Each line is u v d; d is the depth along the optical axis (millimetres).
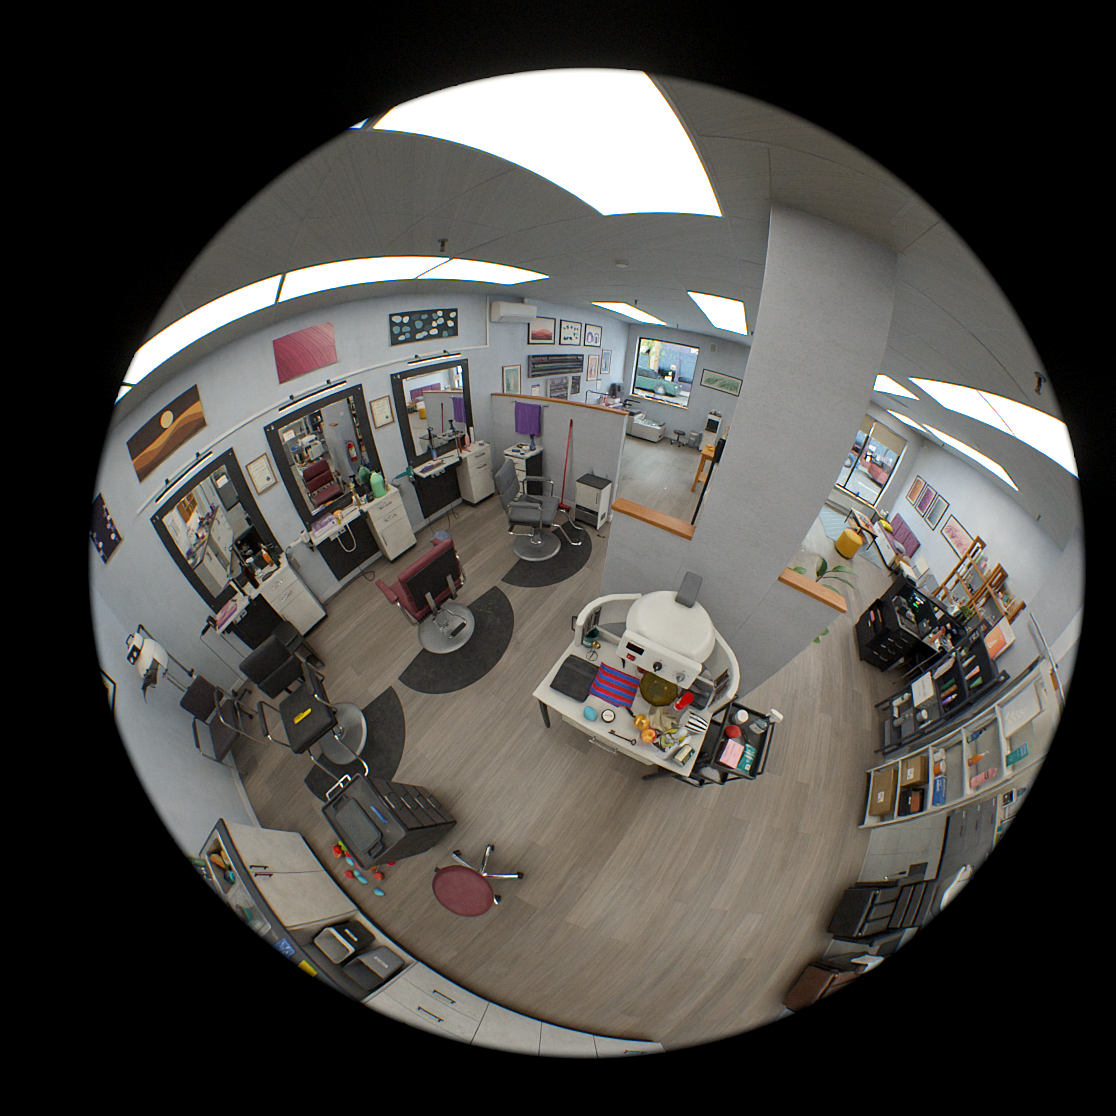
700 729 1120
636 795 1493
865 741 1518
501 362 3237
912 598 1765
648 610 1047
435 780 1409
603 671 1401
